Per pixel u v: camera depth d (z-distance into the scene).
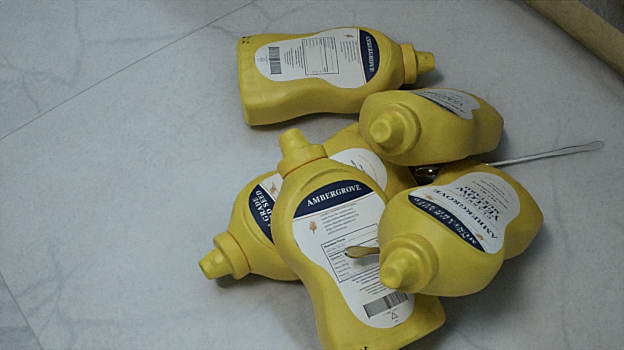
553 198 0.719
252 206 0.657
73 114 0.806
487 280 0.566
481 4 0.883
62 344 0.647
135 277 0.686
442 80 0.812
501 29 0.857
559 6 0.836
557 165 0.741
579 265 0.675
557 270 0.673
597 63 0.822
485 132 0.690
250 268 0.654
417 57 0.777
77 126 0.795
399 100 0.612
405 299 0.597
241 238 0.644
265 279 0.681
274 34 0.789
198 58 0.846
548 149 0.753
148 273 0.688
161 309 0.666
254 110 0.748
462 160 0.679
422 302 0.603
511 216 0.615
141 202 0.734
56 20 0.900
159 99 0.812
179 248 0.703
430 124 0.608
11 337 0.651
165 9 0.898
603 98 0.791
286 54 0.765
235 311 0.663
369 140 0.611
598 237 0.691
